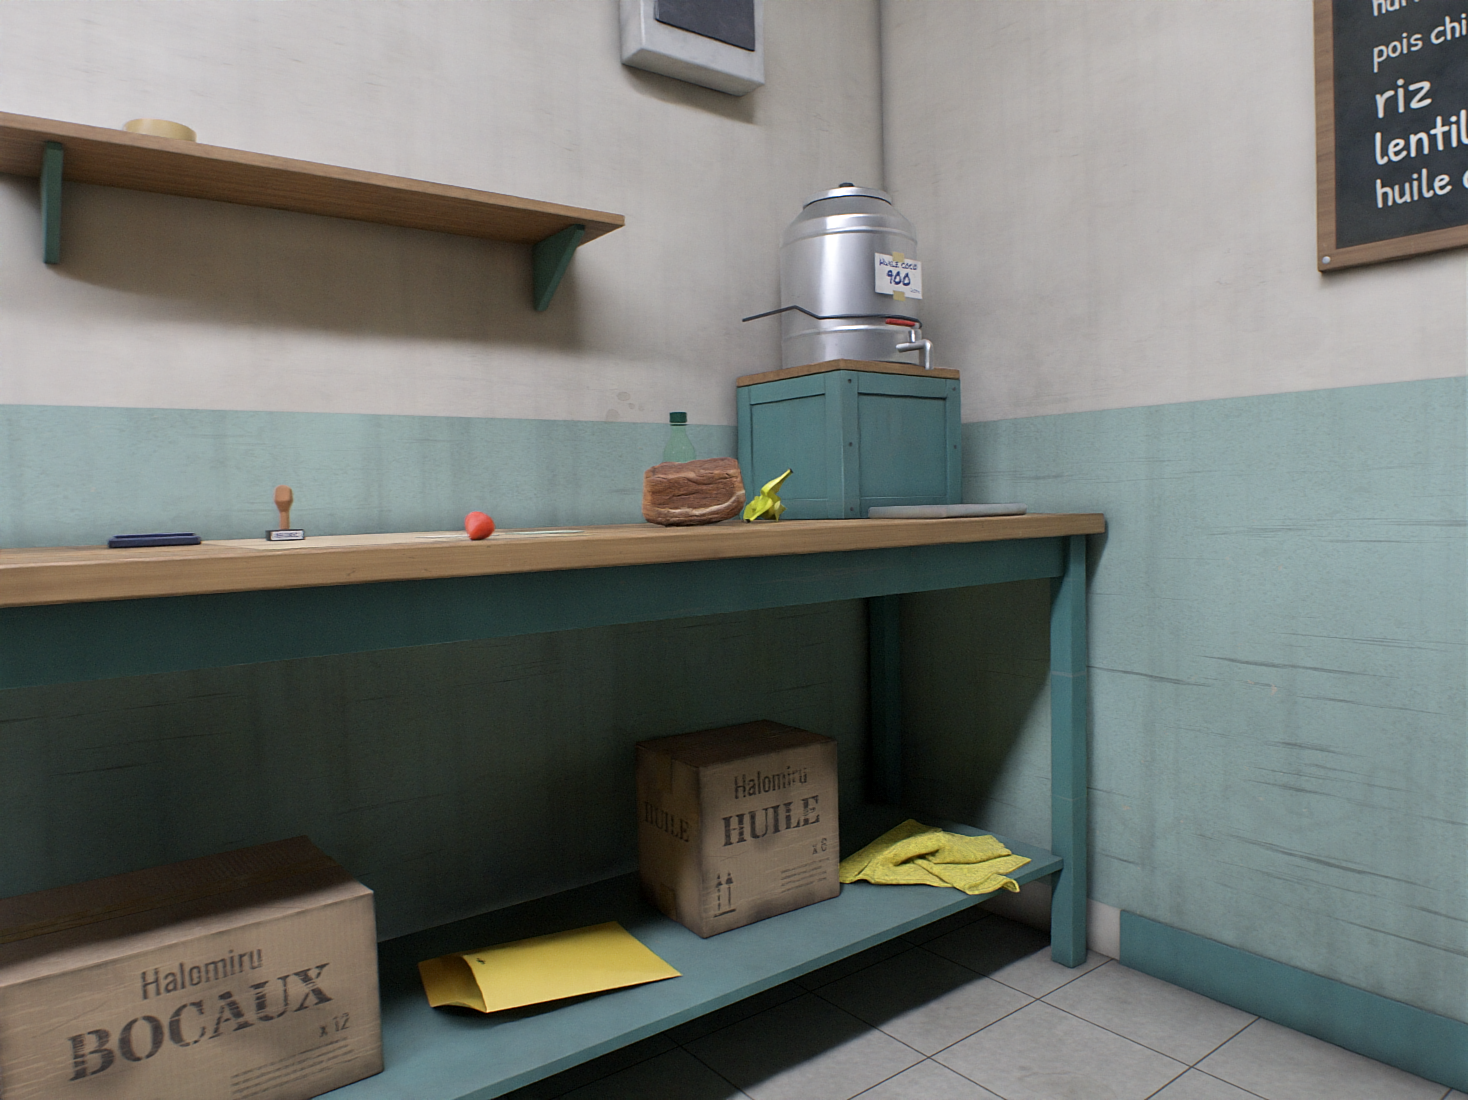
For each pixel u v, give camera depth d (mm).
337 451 1627
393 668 1692
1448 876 1503
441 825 1749
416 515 1710
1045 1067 1610
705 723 2094
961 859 1904
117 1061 1062
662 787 1712
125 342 1440
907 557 1650
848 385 1854
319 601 1086
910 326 1904
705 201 2063
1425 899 1529
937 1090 1556
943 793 2320
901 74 2314
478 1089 1217
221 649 1027
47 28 1367
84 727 1418
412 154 1690
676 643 2044
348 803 1651
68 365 1397
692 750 1719
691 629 2066
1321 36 1567
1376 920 1588
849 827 2174
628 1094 1568
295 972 1182
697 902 1639
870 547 1536
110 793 1440
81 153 1282
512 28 1794
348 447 1638
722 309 2096
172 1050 1096
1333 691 1627
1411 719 1536
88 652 954
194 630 1011
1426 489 1505
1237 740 1760
